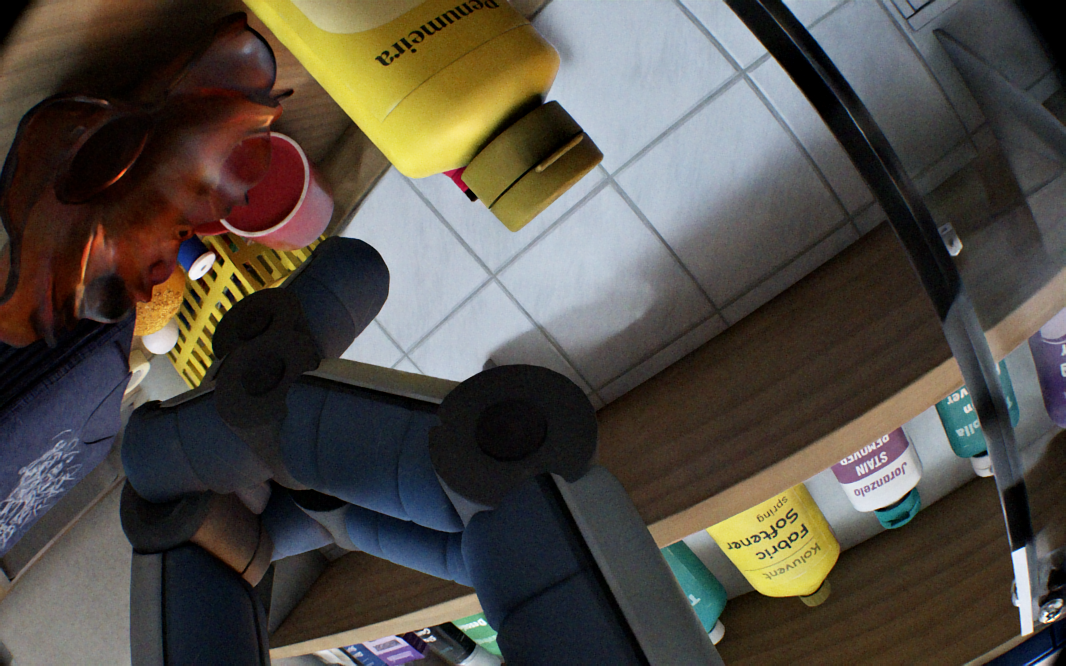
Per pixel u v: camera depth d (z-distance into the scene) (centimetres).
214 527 6.8
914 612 40.0
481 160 16.9
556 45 42.6
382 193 54.6
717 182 43.8
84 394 31.5
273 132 36.3
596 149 17.8
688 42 39.0
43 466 31.0
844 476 37.5
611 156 45.8
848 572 52.2
